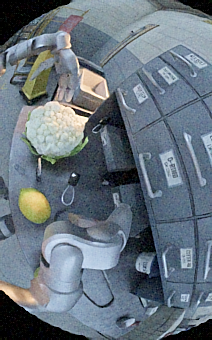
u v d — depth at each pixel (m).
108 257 0.093
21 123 0.219
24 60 0.648
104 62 0.913
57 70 0.182
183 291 0.127
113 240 0.109
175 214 0.190
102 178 0.395
